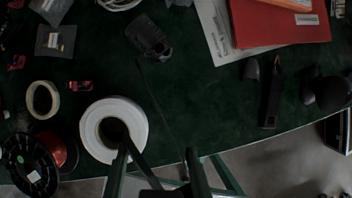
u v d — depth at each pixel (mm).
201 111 511
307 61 528
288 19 478
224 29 490
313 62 530
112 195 165
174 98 500
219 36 491
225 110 517
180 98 501
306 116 550
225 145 530
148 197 134
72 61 460
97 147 441
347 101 396
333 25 525
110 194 166
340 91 405
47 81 447
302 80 532
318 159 1517
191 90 501
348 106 570
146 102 493
